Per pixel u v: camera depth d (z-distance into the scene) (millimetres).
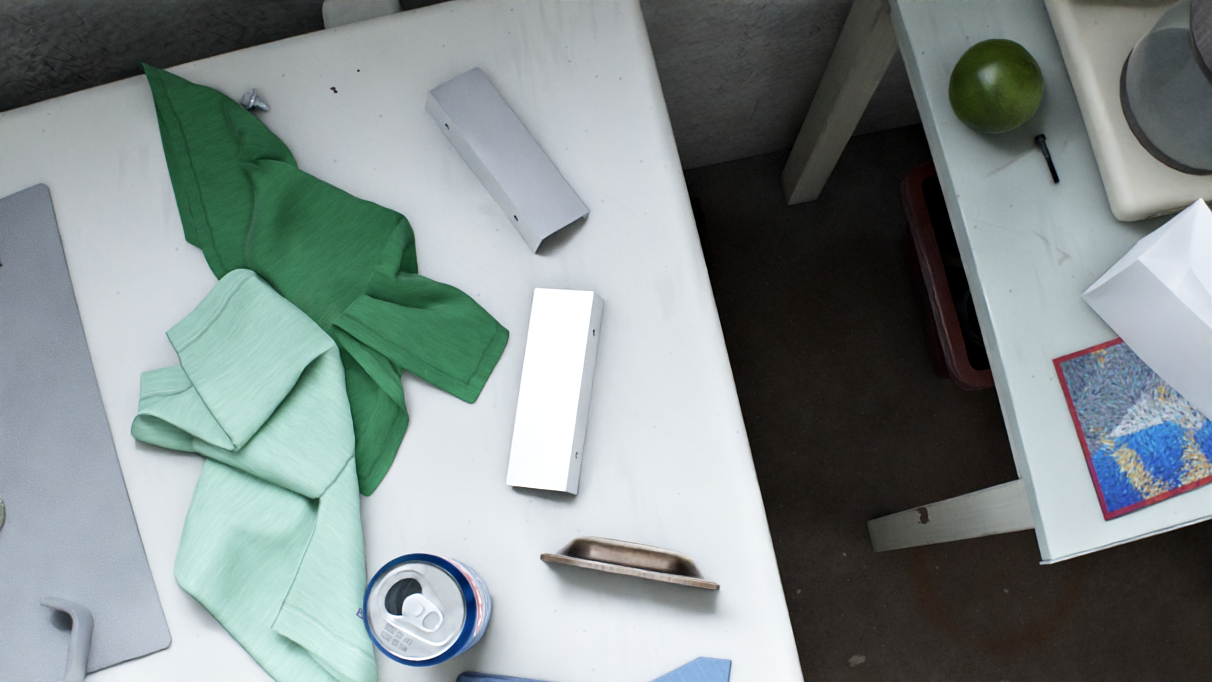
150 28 1047
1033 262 994
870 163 1778
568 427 839
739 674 831
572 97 899
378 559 846
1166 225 910
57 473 854
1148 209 964
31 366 867
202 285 879
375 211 875
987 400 1720
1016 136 1012
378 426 849
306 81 904
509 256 880
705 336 870
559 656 834
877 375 1728
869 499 1699
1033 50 1025
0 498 847
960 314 1591
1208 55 835
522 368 867
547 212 867
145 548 848
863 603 1676
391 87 902
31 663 832
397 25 910
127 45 1065
